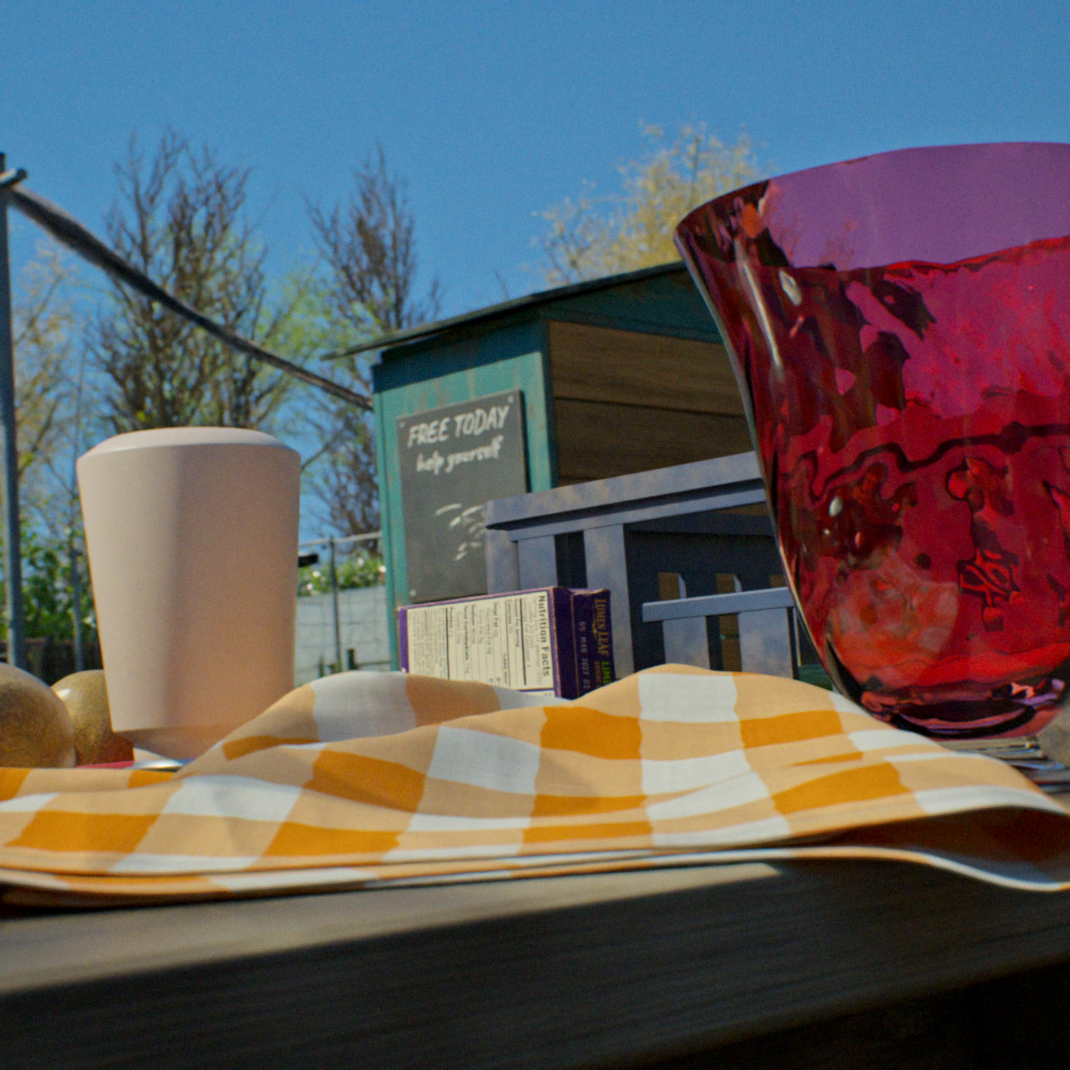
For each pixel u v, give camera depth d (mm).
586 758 391
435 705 412
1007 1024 403
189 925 239
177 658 462
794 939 281
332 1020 222
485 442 2603
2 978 197
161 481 463
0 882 337
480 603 657
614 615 682
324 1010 221
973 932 312
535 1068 243
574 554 769
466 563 2624
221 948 216
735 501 641
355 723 404
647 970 259
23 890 282
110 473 468
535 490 2540
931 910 305
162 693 462
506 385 2587
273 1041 216
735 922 272
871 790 312
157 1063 206
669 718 413
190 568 463
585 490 690
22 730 427
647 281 2707
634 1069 341
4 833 320
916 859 286
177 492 463
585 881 270
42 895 276
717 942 269
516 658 641
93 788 402
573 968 249
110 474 468
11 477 5421
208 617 463
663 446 2684
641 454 2650
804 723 404
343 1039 223
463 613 664
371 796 356
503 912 245
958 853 303
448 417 2661
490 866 281
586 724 405
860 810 300
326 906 255
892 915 298
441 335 2689
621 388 2640
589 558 693
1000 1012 405
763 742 394
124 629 467
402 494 2729
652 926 261
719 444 2768
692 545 817
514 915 245
